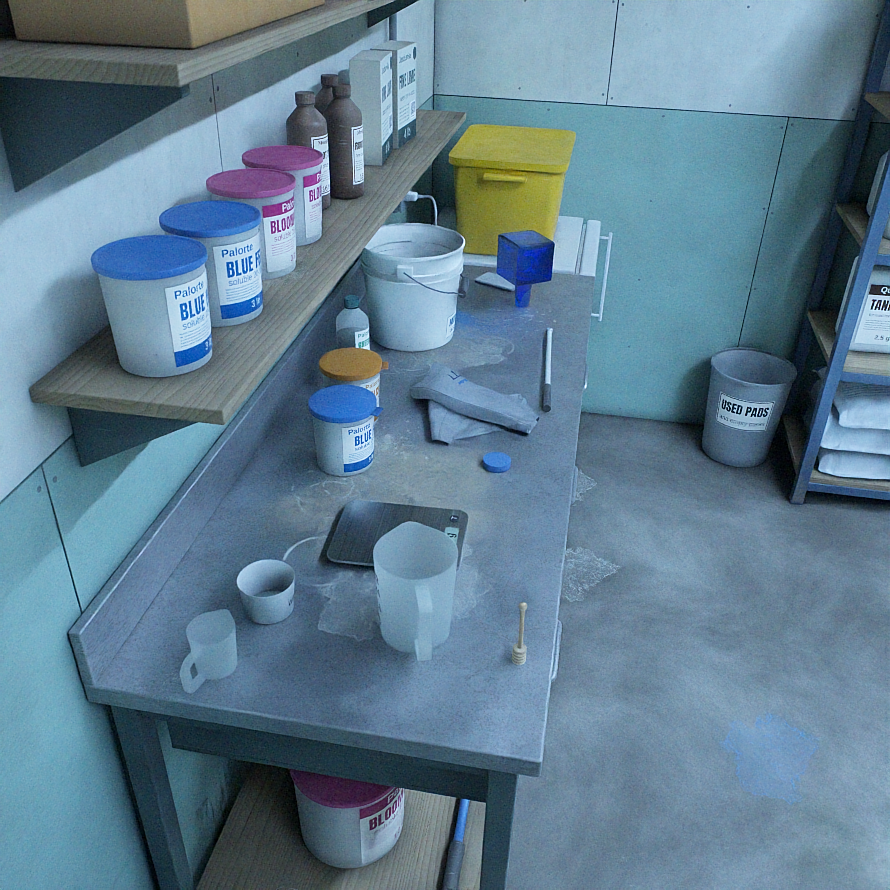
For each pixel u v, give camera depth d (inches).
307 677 48.14
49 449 41.89
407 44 77.29
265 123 63.46
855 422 116.47
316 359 79.79
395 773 51.69
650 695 92.65
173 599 53.14
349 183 64.66
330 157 63.87
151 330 39.36
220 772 69.99
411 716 46.04
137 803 53.82
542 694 47.54
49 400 39.78
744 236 124.04
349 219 61.33
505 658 49.73
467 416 72.53
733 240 124.61
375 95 70.65
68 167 40.74
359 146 63.83
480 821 69.74
